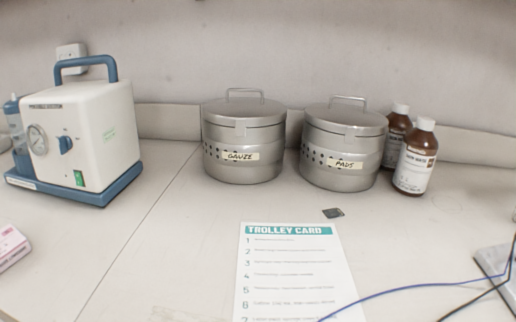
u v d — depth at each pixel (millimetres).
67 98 356
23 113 382
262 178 535
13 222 373
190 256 356
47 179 435
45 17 629
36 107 370
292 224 423
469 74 567
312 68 631
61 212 418
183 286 308
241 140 492
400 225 418
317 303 288
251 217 441
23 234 351
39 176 437
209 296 297
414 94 619
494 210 440
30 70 711
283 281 320
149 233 393
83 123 368
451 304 263
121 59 672
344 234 403
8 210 401
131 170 514
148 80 691
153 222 417
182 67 667
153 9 607
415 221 426
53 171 422
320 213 453
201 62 657
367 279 319
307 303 289
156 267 333
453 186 535
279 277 326
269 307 284
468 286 283
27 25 642
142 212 439
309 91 656
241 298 295
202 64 659
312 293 302
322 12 570
